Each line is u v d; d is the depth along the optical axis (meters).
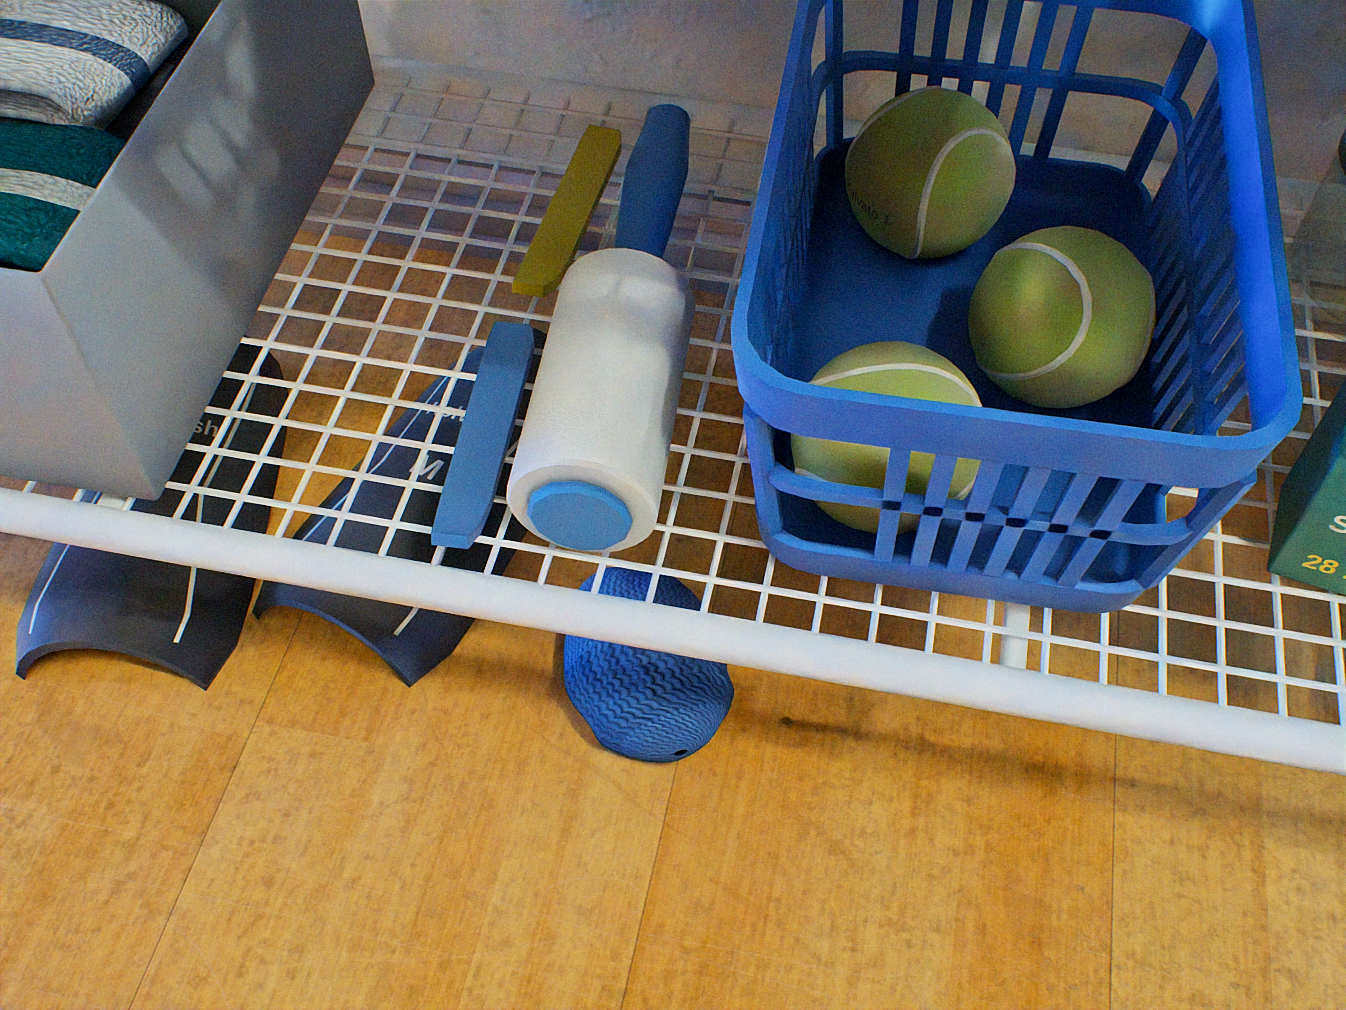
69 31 0.564
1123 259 0.470
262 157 0.525
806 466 0.448
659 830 0.586
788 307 0.492
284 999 0.542
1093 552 0.421
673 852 0.580
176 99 0.456
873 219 0.529
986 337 0.482
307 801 0.592
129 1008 0.539
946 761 0.607
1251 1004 0.546
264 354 0.533
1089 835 0.587
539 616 0.464
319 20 0.557
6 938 0.555
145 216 0.448
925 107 0.513
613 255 0.492
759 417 0.395
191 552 0.478
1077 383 0.474
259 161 0.523
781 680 0.630
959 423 0.373
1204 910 0.568
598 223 0.760
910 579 0.456
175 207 0.466
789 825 0.588
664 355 0.476
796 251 0.504
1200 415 0.438
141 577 0.614
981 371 0.523
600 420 0.447
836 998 0.545
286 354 0.746
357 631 0.603
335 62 0.580
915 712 0.621
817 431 0.388
